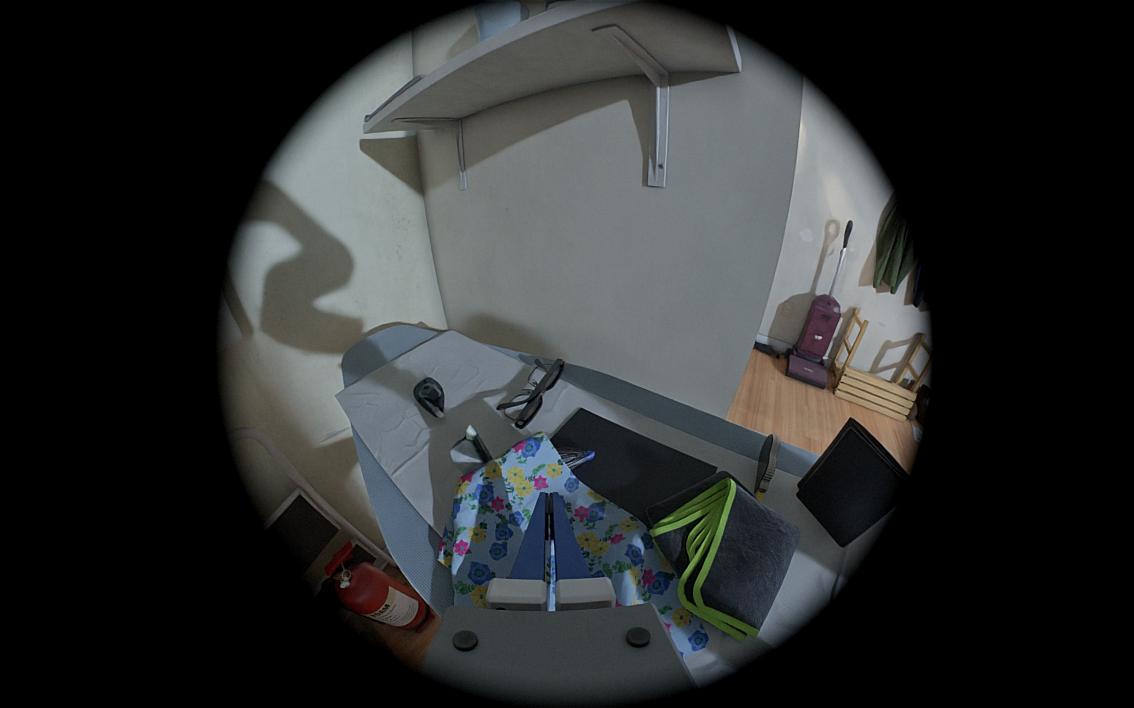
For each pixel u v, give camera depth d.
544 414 0.358
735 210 0.298
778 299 1.905
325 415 0.577
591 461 0.296
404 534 0.218
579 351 0.565
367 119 0.360
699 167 0.297
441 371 0.432
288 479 0.500
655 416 0.355
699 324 0.397
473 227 0.579
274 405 0.456
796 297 1.808
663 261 0.387
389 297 0.659
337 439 0.617
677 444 0.312
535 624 0.056
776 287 1.877
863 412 1.396
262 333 0.407
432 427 0.334
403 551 0.204
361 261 0.565
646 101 0.286
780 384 1.704
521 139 0.413
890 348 1.443
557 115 0.359
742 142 0.252
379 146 0.489
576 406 0.369
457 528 0.209
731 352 0.385
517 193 0.473
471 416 0.353
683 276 0.380
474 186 0.522
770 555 0.167
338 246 0.505
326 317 0.530
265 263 0.378
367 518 0.737
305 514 0.446
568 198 0.423
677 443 0.314
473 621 0.054
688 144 0.289
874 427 1.275
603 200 0.393
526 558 0.097
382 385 0.400
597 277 0.464
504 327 0.673
